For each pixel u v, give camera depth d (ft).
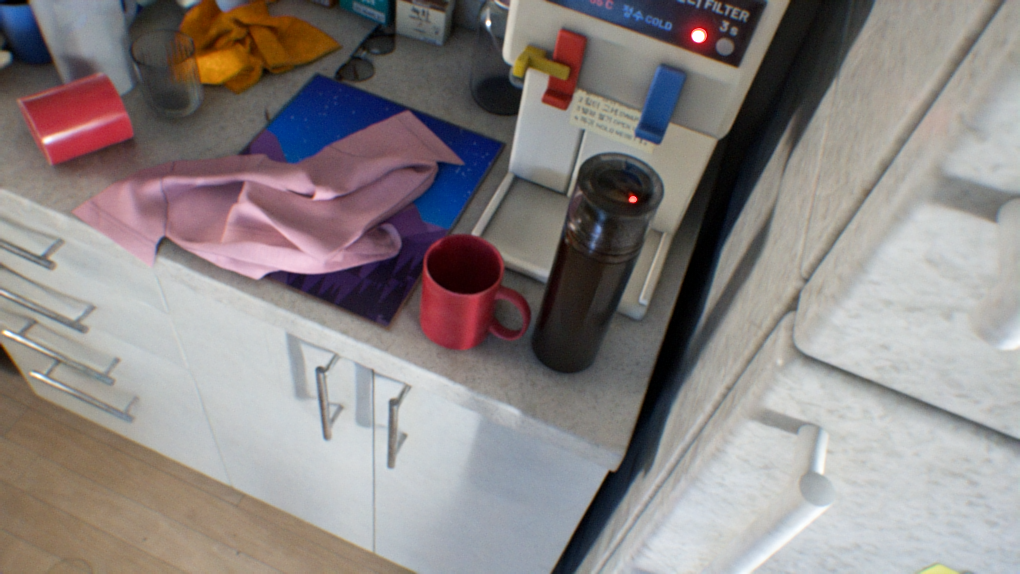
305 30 3.701
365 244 2.890
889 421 1.464
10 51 3.355
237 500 5.105
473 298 2.498
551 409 2.640
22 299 3.546
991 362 1.268
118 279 3.298
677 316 3.874
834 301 1.310
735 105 2.186
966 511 1.571
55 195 2.908
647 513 2.282
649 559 2.287
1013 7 0.959
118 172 3.018
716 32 2.034
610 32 2.161
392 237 2.953
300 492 4.389
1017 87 0.943
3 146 3.020
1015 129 0.980
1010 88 0.949
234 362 3.456
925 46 1.296
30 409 5.284
